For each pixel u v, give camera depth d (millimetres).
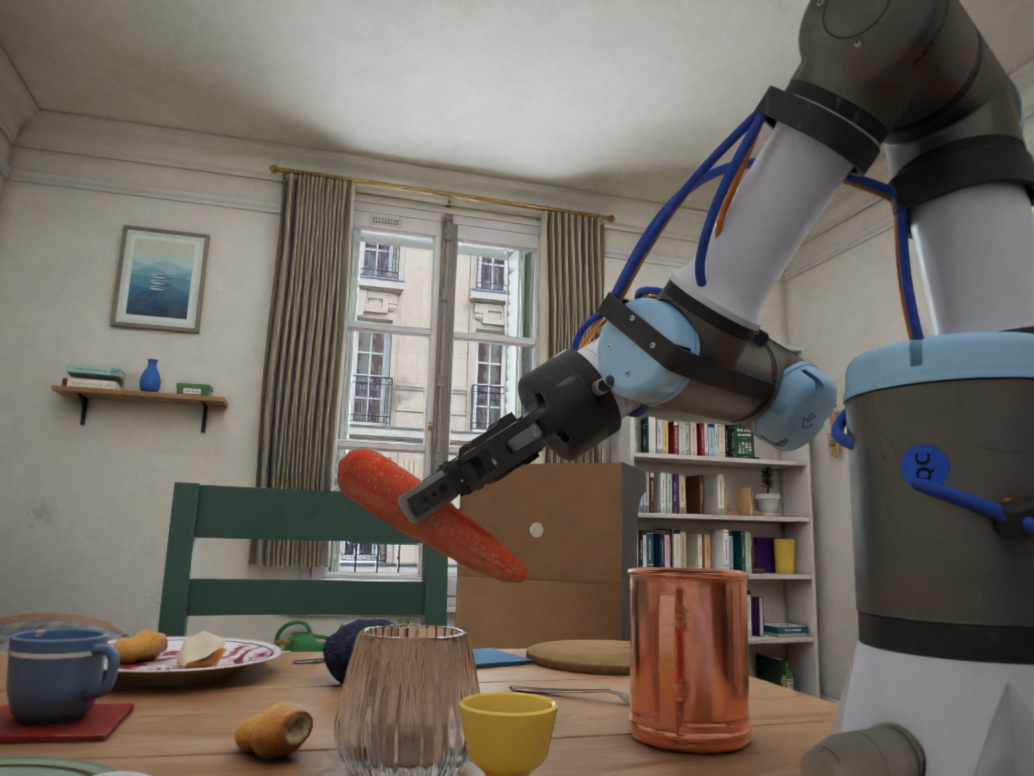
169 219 3303
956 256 412
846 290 3690
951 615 272
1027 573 265
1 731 462
